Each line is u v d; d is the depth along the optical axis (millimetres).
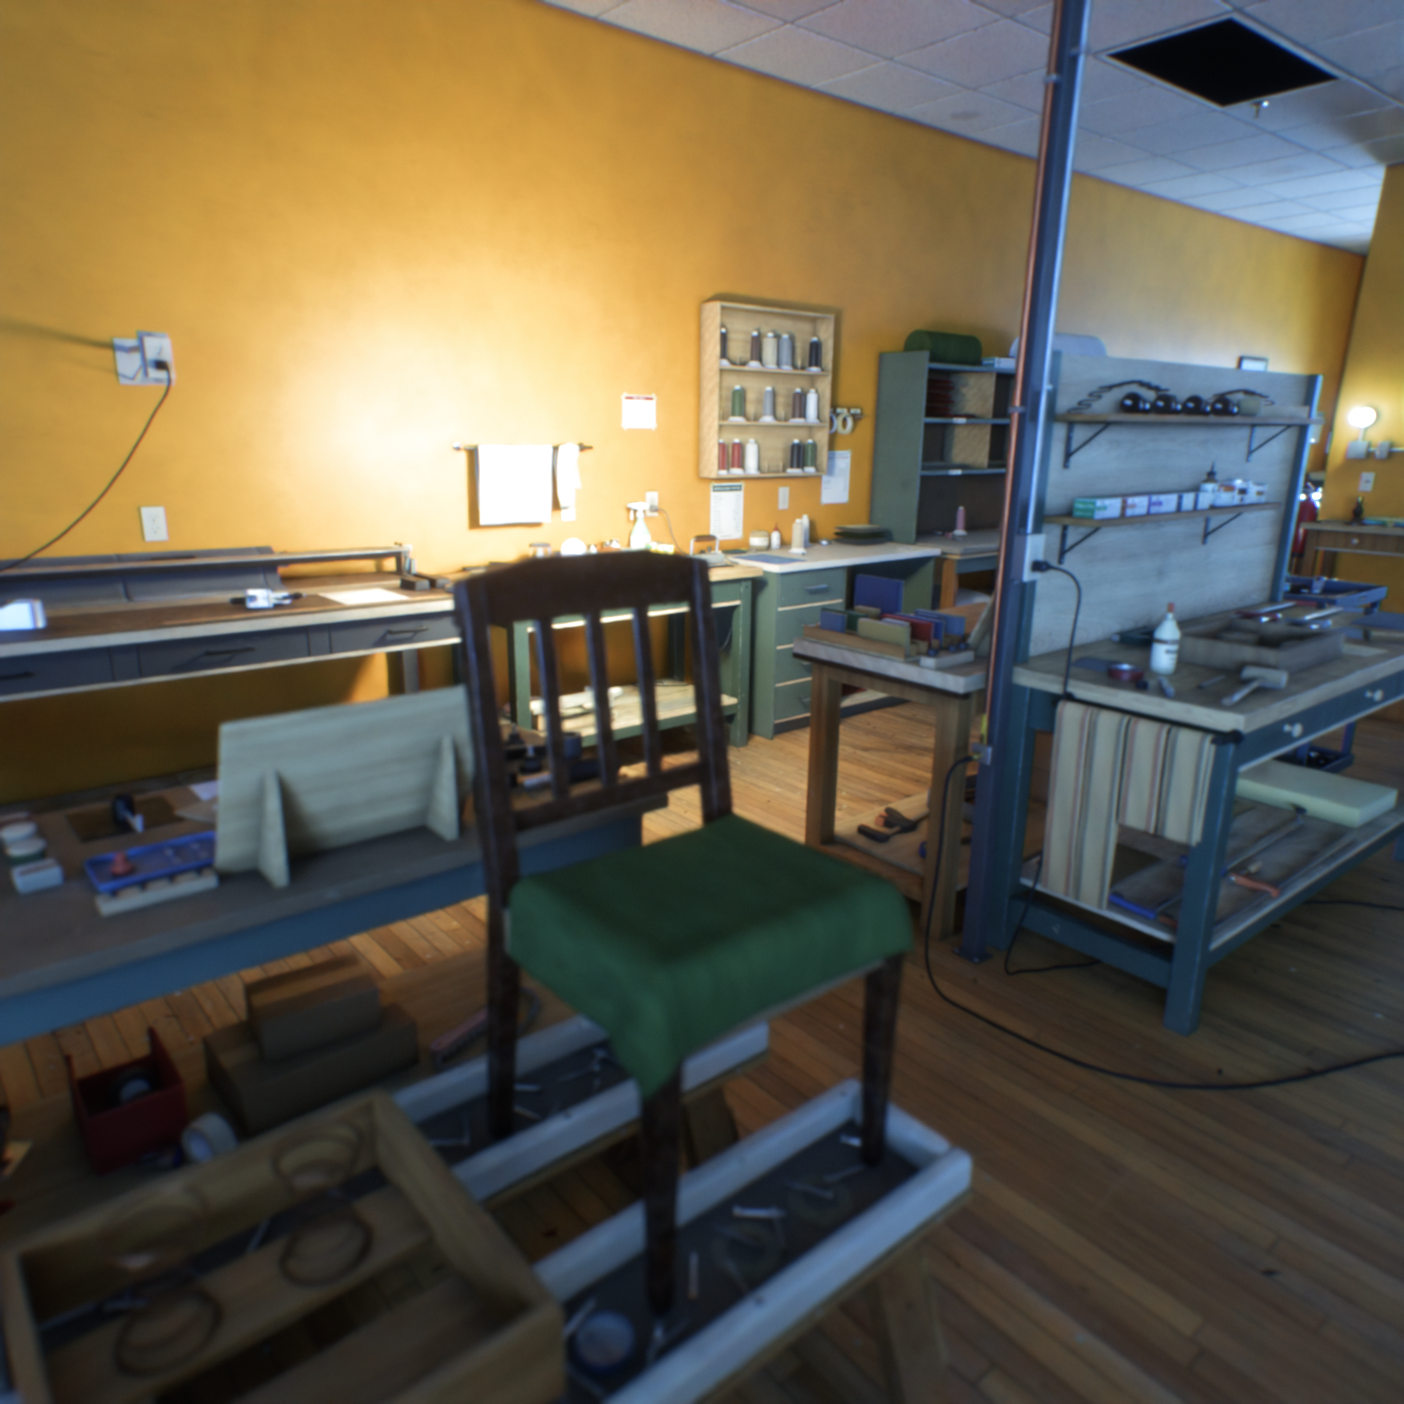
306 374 3661
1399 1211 1987
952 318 5893
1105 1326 1715
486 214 3965
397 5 3607
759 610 4743
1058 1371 1633
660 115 4369
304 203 3542
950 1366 1635
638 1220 1391
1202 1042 2503
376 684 4082
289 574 3770
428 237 3839
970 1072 2364
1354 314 9494
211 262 3399
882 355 5544
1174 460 3082
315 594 3438
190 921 1529
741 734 4700
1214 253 7661
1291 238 8402
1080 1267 1830
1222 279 7826
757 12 4003
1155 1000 2680
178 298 3360
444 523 4122
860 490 5703
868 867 3122
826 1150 1603
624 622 4823
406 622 3352
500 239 4023
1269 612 3543
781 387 5134
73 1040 2449
